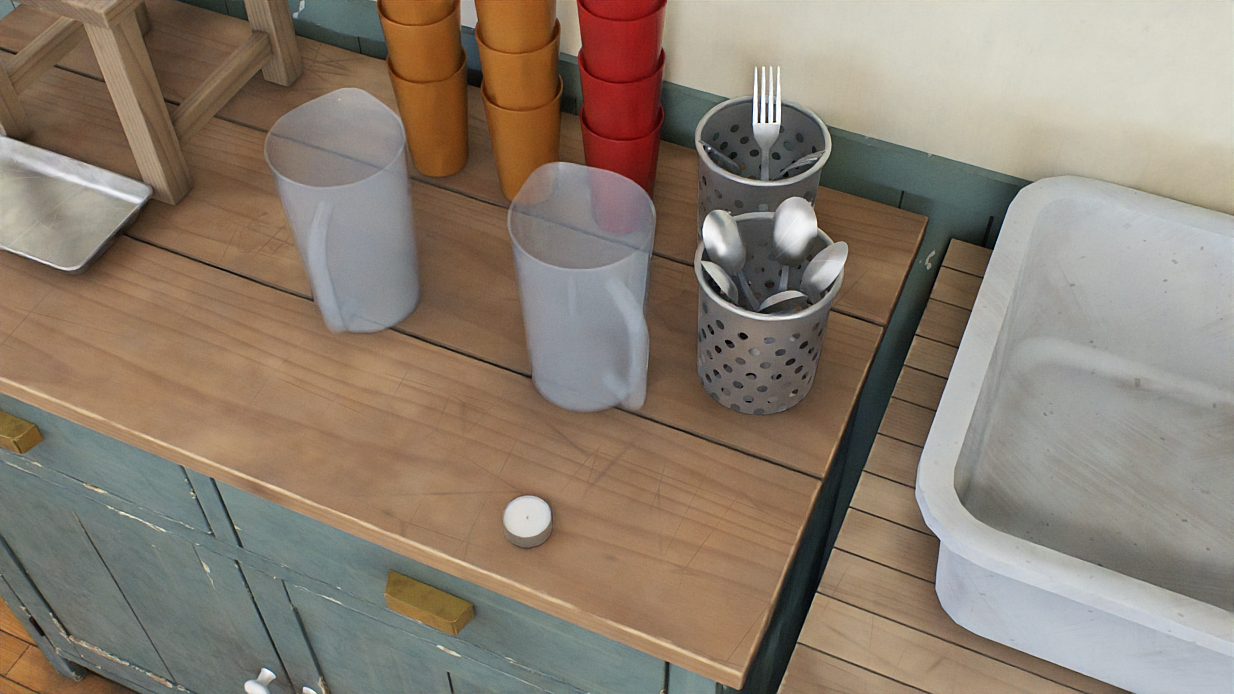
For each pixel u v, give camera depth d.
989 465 1.072
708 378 1.102
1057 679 0.952
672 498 1.033
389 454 1.062
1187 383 1.117
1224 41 1.027
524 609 1.067
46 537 1.479
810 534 1.421
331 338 1.144
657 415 1.087
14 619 1.964
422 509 1.027
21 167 1.290
